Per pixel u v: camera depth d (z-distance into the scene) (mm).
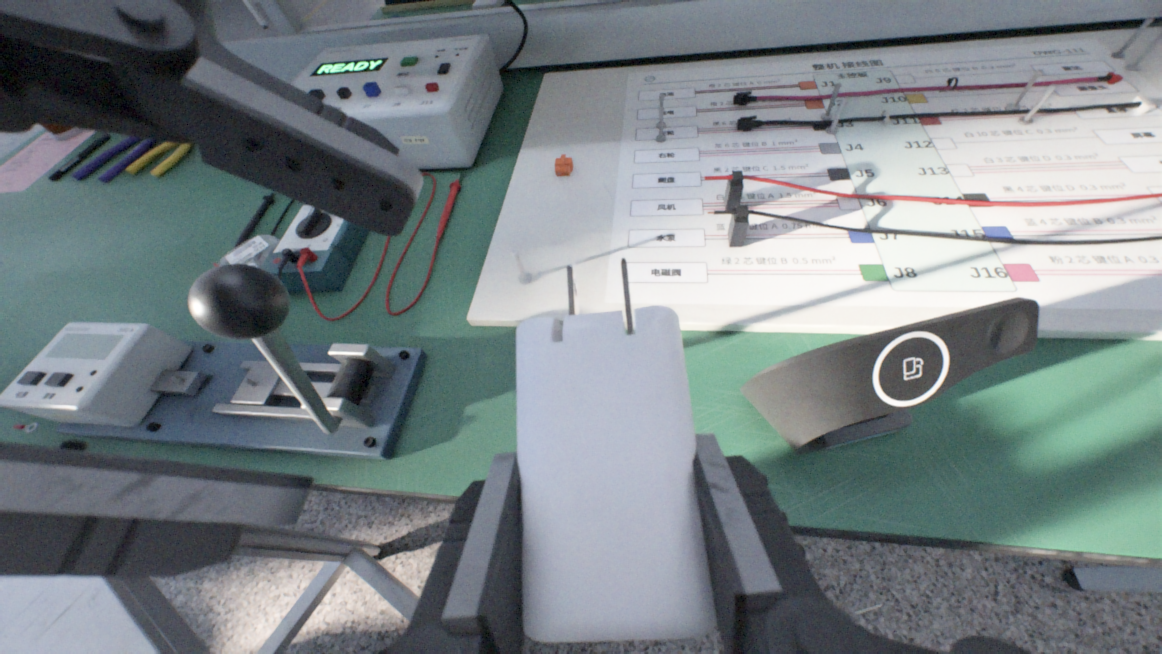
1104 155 488
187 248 621
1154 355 369
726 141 586
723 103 639
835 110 596
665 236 499
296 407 424
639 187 554
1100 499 315
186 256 611
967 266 426
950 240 446
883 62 650
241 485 56
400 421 413
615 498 76
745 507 69
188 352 476
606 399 82
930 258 436
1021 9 628
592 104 683
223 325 175
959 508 323
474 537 70
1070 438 341
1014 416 355
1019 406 359
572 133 643
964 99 576
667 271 469
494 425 407
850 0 639
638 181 561
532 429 83
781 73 667
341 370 390
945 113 556
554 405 83
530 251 512
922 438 354
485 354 454
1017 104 548
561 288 474
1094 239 426
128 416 423
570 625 71
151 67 65
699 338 433
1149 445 331
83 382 402
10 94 64
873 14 652
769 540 68
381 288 528
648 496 76
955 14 641
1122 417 345
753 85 657
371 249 571
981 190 480
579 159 604
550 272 489
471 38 680
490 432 403
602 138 626
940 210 471
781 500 341
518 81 786
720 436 375
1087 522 308
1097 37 620
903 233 454
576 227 526
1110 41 610
